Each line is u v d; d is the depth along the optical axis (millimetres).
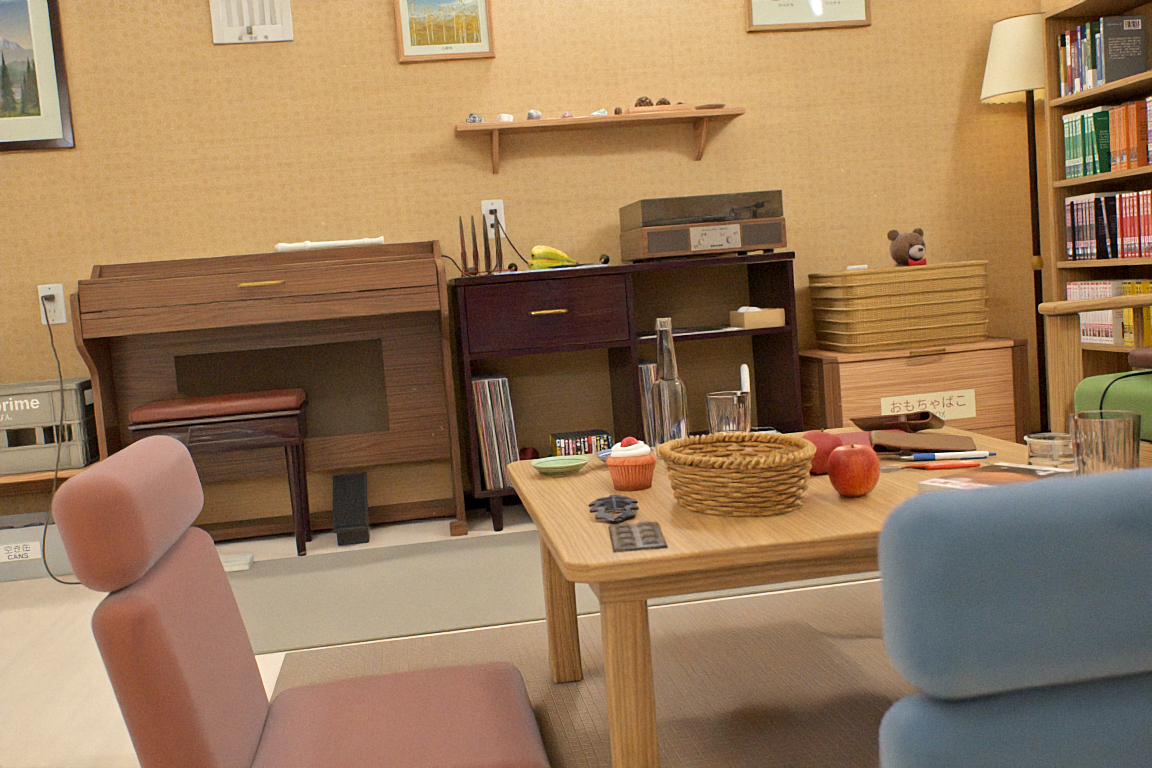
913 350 3405
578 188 3640
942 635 801
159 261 3290
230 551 3319
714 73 3678
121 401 3308
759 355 3677
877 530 1320
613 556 1294
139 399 3315
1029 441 1585
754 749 1662
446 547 3122
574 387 3666
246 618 2571
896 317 3412
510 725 1588
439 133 3563
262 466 3381
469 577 2777
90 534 1360
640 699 1337
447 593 2647
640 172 3666
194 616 1513
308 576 2918
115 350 3295
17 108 3361
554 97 3608
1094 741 822
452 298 3559
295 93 3489
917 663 815
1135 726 828
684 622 2290
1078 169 3311
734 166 3711
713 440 1644
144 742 1380
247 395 3172
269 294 3094
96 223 3432
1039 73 3512
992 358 3453
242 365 3349
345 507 3267
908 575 811
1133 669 833
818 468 1676
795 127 3731
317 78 3496
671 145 3675
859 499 1494
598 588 1320
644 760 1344
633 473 1666
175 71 3433
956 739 811
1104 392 2387
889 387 3411
